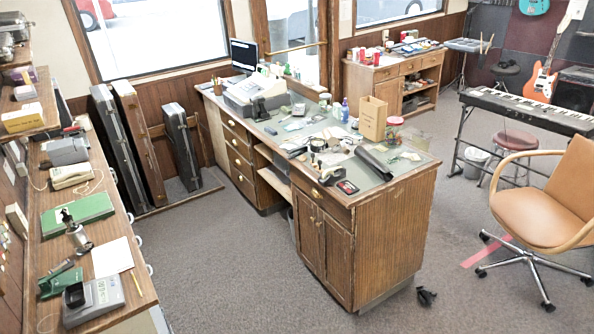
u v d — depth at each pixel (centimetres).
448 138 411.1
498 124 432.1
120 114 321.0
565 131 252.4
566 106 403.9
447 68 534.7
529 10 429.5
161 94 332.4
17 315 122.5
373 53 409.9
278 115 267.3
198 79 344.8
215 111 324.7
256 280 255.5
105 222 176.8
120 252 157.5
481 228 285.9
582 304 225.5
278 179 273.9
